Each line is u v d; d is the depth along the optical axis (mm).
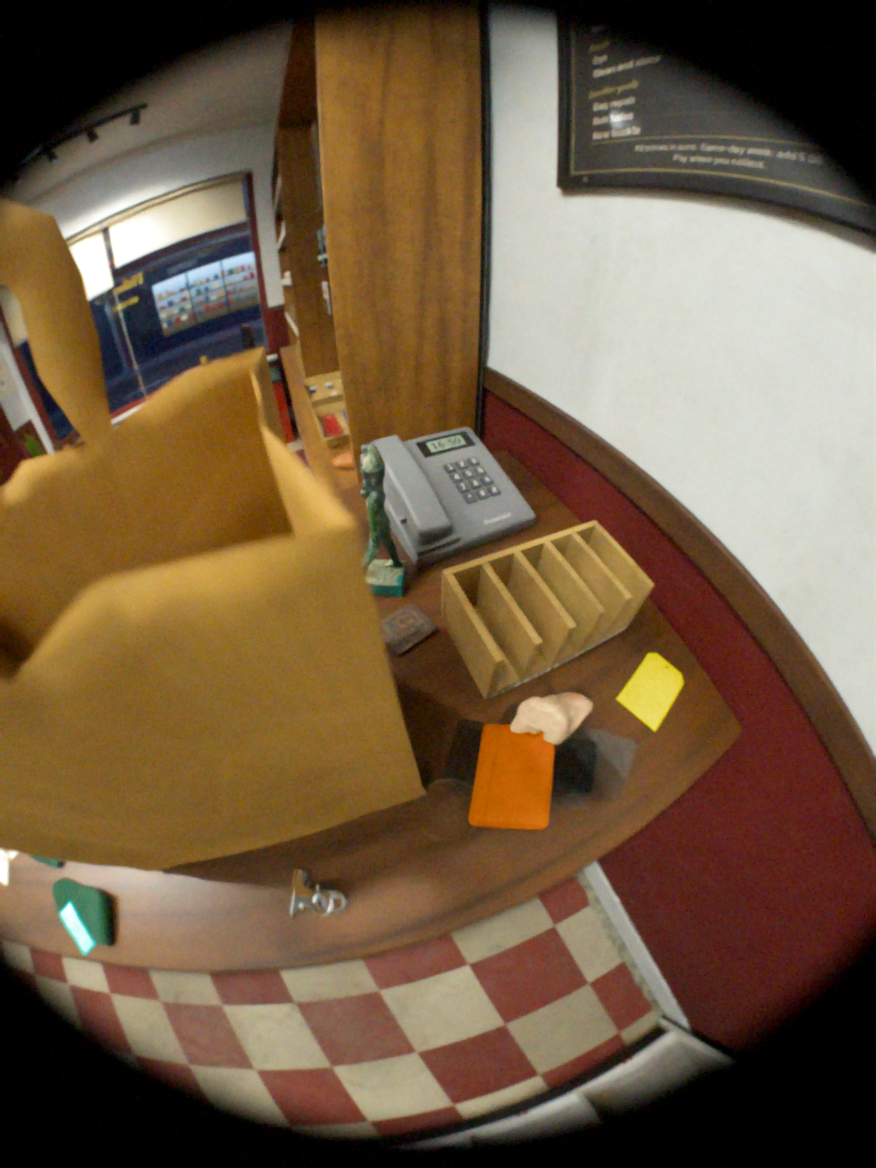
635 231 220
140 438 146
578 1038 368
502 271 450
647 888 519
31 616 155
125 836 132
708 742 300
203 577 53
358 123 203
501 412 646
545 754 304
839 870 117
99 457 136
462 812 285
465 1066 334
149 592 52
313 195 749
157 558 200
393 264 412
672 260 208
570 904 757
